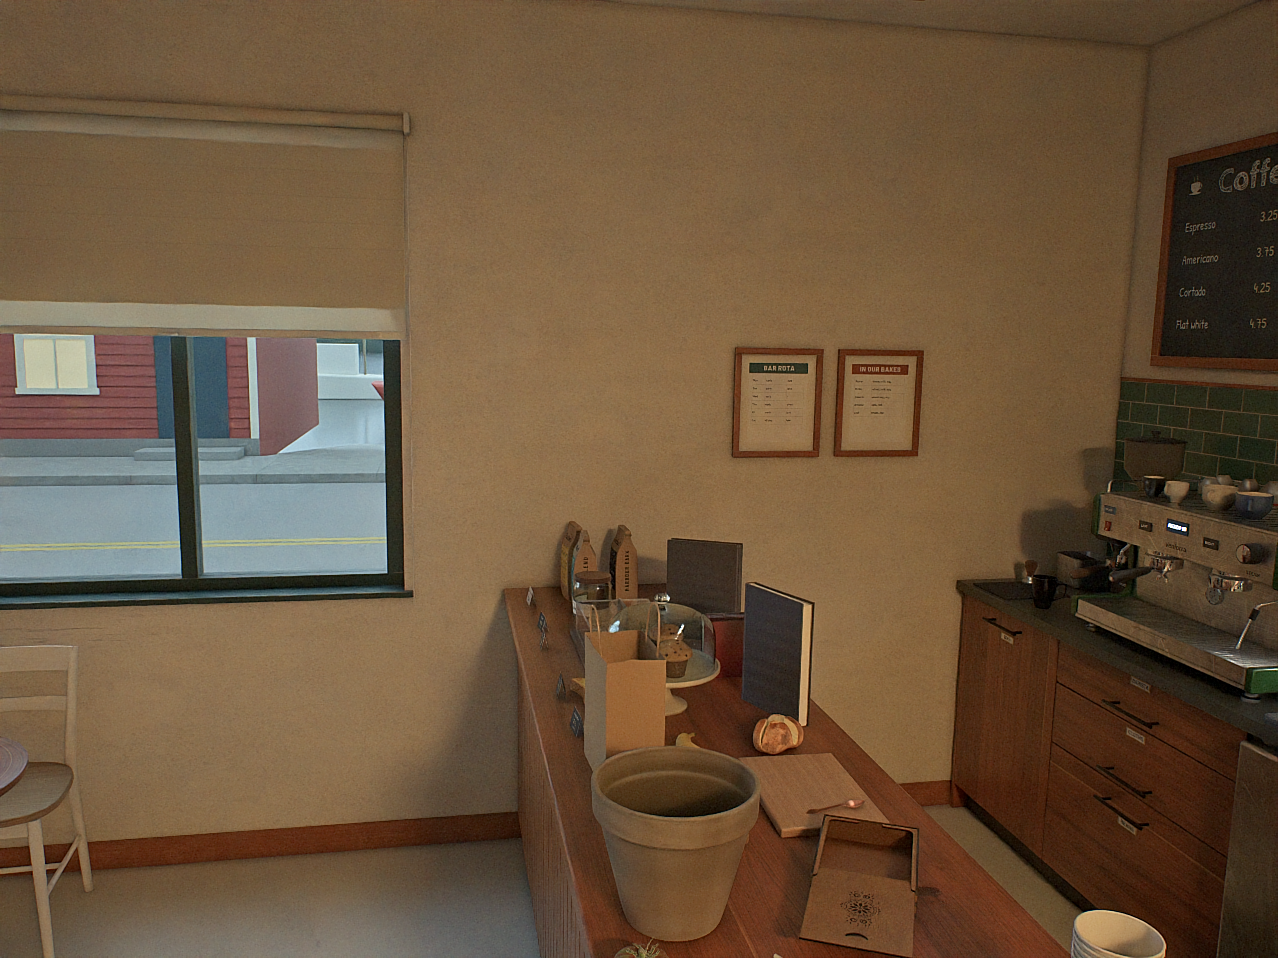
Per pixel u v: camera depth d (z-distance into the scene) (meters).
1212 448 3.276
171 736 3.262
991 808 3.541
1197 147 3.338
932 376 3.584
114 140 2.968
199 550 3.311
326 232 3.114
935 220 3.501
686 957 1.377
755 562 3.559
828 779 1.906
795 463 3.533
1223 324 3.214
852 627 3.667
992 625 3.523
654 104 3.262
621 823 1.361
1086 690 3.006
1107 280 3.660
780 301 3.438
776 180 3.374
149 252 3.025
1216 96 3.253
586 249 3.288
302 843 3.389
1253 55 3.102
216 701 3.273
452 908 3.091
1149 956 1.119
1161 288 3.477
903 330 3.538
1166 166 3.482
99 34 2.931
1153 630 2.742
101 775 3.238
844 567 3.627
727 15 3.265
